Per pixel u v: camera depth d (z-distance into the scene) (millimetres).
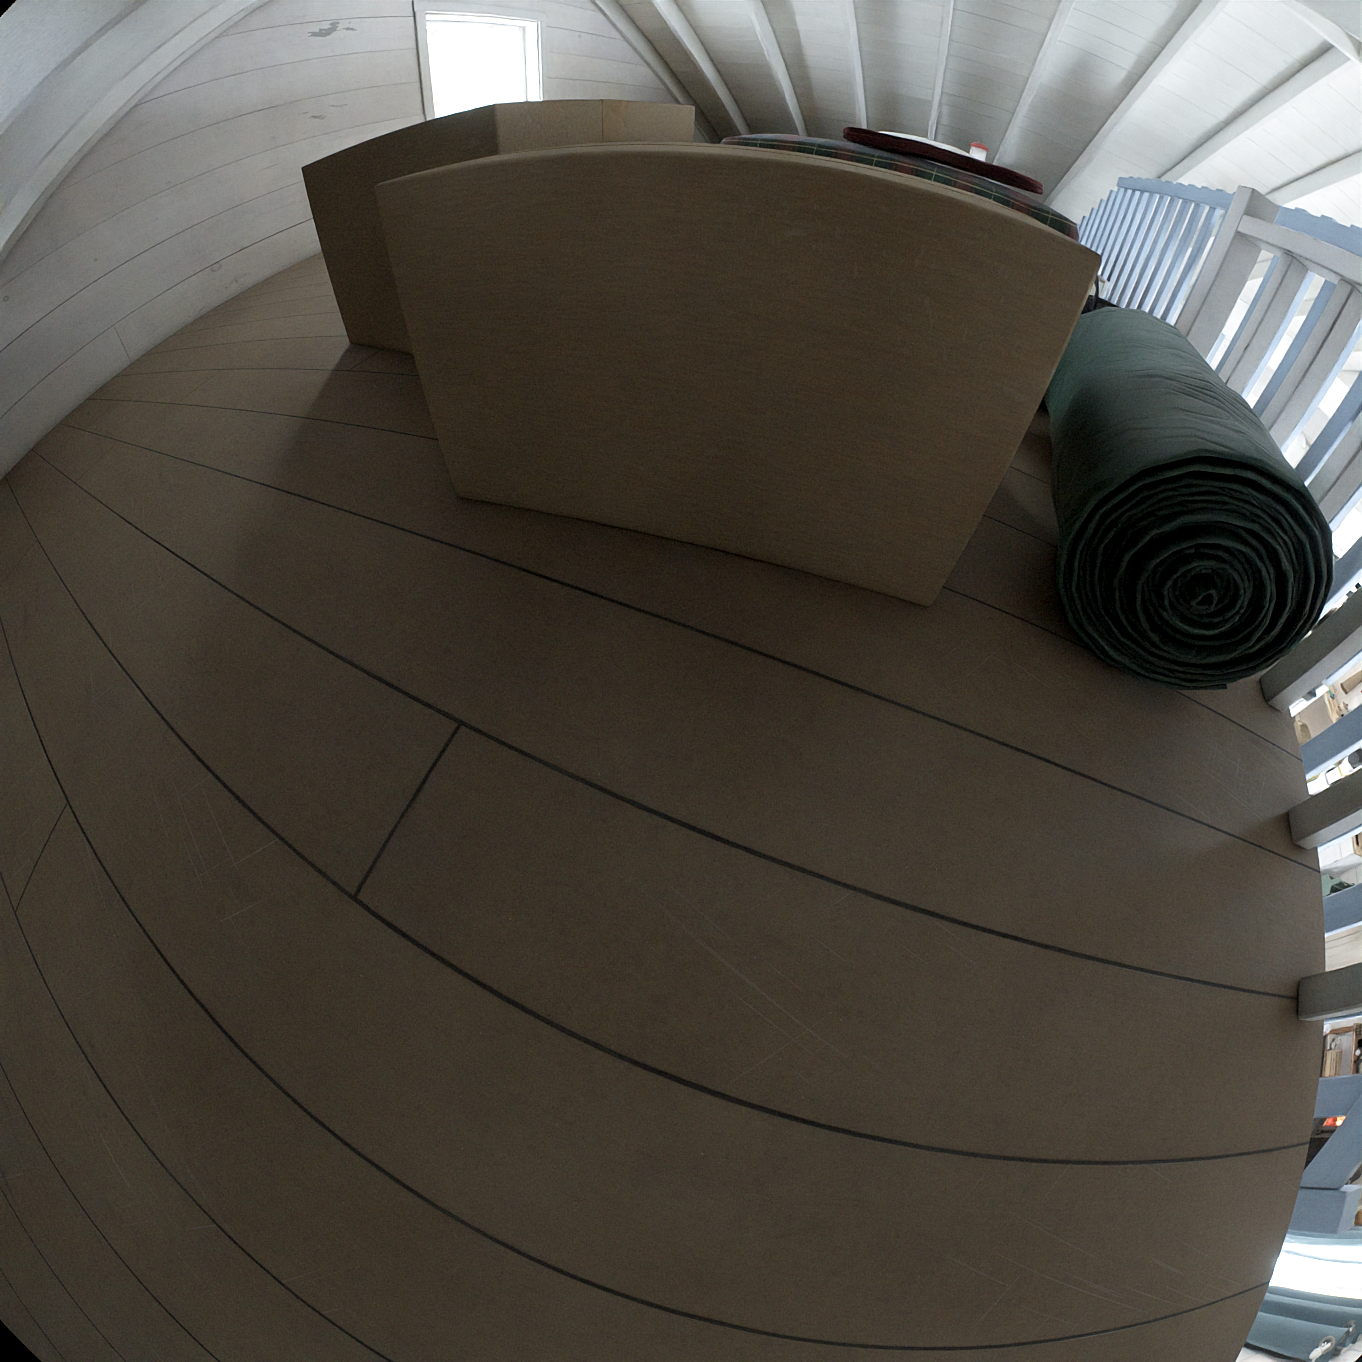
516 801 309
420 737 328
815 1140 206
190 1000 201
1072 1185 170
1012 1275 140
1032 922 274
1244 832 301
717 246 235
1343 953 1767
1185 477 246
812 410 307
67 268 562
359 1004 228
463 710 342
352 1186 163
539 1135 202
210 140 750
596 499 424
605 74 2275
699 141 3820
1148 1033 222
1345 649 279
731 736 343
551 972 254
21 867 203
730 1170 197
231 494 483
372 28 908
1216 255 462
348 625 377
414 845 287
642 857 295
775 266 237
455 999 239
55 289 562
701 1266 162
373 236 513
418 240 253
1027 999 246
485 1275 146
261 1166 153
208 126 699
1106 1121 192
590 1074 224
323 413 582
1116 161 2014
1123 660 377
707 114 3521
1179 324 617
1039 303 202
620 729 341
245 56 587
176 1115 152
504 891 278
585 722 343
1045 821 314
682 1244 170
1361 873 2044
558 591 404
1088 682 383
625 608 398
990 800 322
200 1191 126
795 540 402
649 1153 201
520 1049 228
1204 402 259
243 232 1149
